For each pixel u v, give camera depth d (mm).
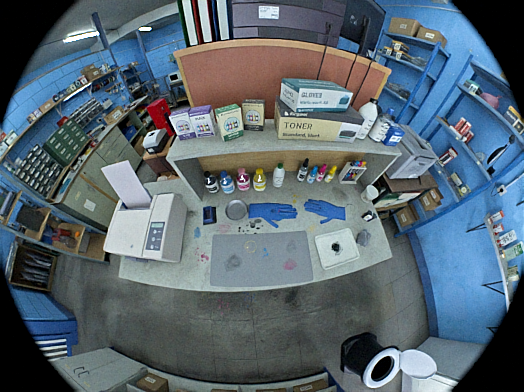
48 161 487
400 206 1039
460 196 555
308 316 962
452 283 549
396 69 992
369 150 441
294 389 491
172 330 828
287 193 714
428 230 1000
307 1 197
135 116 1692
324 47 341
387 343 673
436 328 505
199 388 476
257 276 502
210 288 471
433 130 820
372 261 513
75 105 712
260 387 532
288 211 660
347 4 203
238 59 388
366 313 908
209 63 383
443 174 684
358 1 184
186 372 601
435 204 806
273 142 427
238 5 211
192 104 520
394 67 1005
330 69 422
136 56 2747
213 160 667
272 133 455
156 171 858
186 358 689
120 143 1417
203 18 251
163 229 450
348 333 827
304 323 928
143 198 513
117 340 603
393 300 924
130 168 407
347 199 697
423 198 945
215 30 306
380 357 432
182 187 731
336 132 407
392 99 1265
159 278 470
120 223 449
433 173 925
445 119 593
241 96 529
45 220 372
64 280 728
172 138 819
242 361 731
